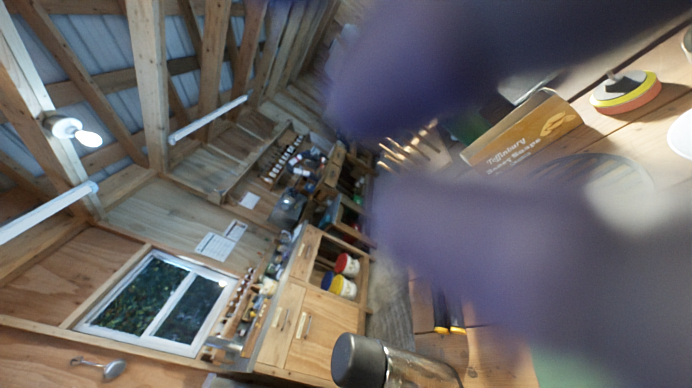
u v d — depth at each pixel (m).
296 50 3.730
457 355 0.401
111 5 1.528
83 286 1.341
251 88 3.509
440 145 0.853
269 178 2.489
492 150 0.475
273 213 2.076
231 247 1.988
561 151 0.428
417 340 0.489
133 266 1.511
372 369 0.297
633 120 0.354
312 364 1.261
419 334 0.493
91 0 1.420
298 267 1.574
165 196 1.920
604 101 0.376
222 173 2.400
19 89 0.765
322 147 3.957
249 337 1.189
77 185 1.188
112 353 1.255
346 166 3.896
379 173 3.238
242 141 2.870
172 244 1.738
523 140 0.450
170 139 1.687
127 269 1.452
